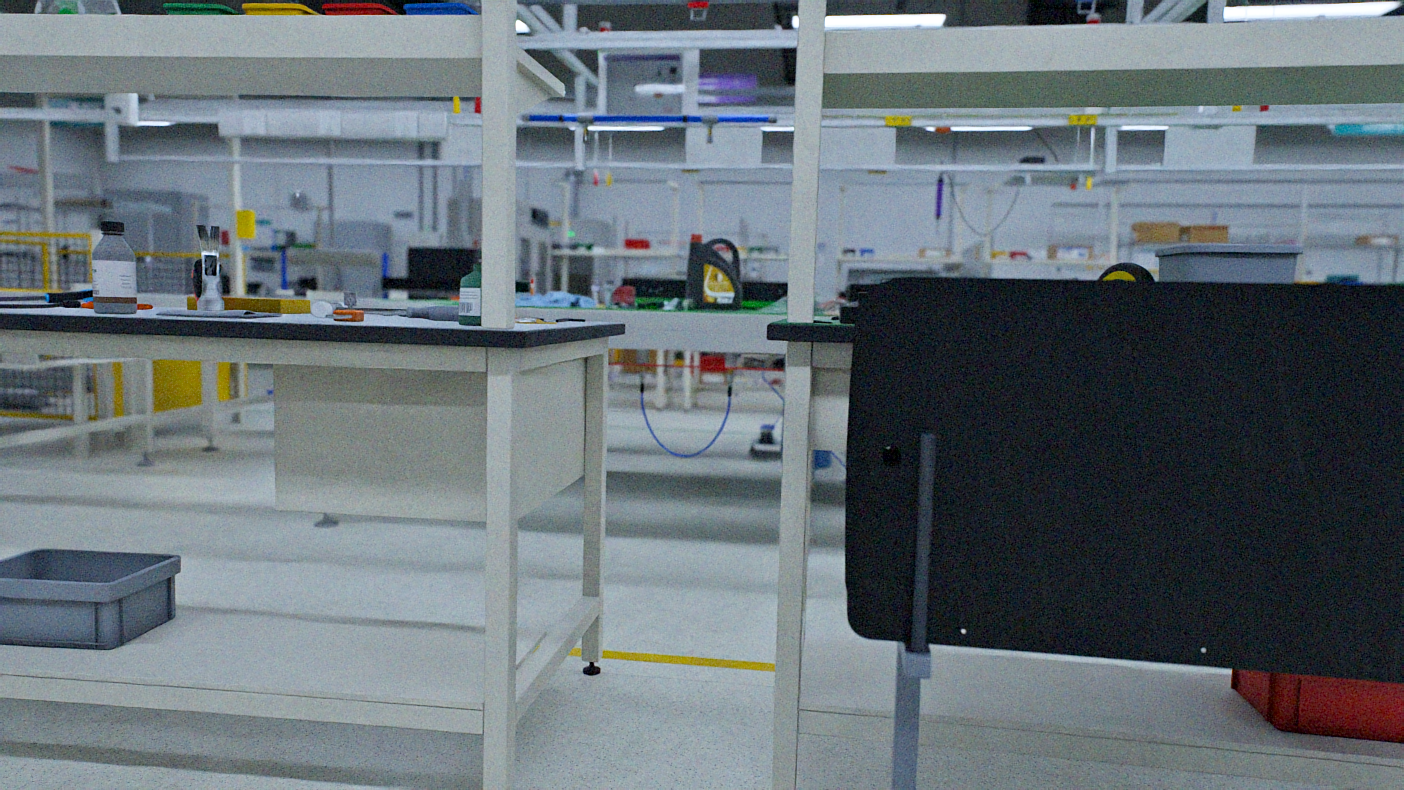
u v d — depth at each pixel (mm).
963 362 1173
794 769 1541
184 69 1560
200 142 13684
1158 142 11965
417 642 1751
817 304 11951
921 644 1132
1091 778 1715
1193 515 1130
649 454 5154
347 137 3606
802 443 1493
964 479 1166
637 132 12830
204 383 4872
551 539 3279
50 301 2103
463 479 1611
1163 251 1481
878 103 1647
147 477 4183
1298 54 1358
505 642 1483
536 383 1703
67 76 1650
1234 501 1125
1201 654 1121
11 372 4976
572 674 2108
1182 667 2267
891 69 1433
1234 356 1133
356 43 1438
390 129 3580
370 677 1588
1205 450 1132
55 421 5816
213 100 5240
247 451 4914
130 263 1596
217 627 1808
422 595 2635
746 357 3284
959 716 1499
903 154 12388
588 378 2045
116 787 1603
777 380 10387
